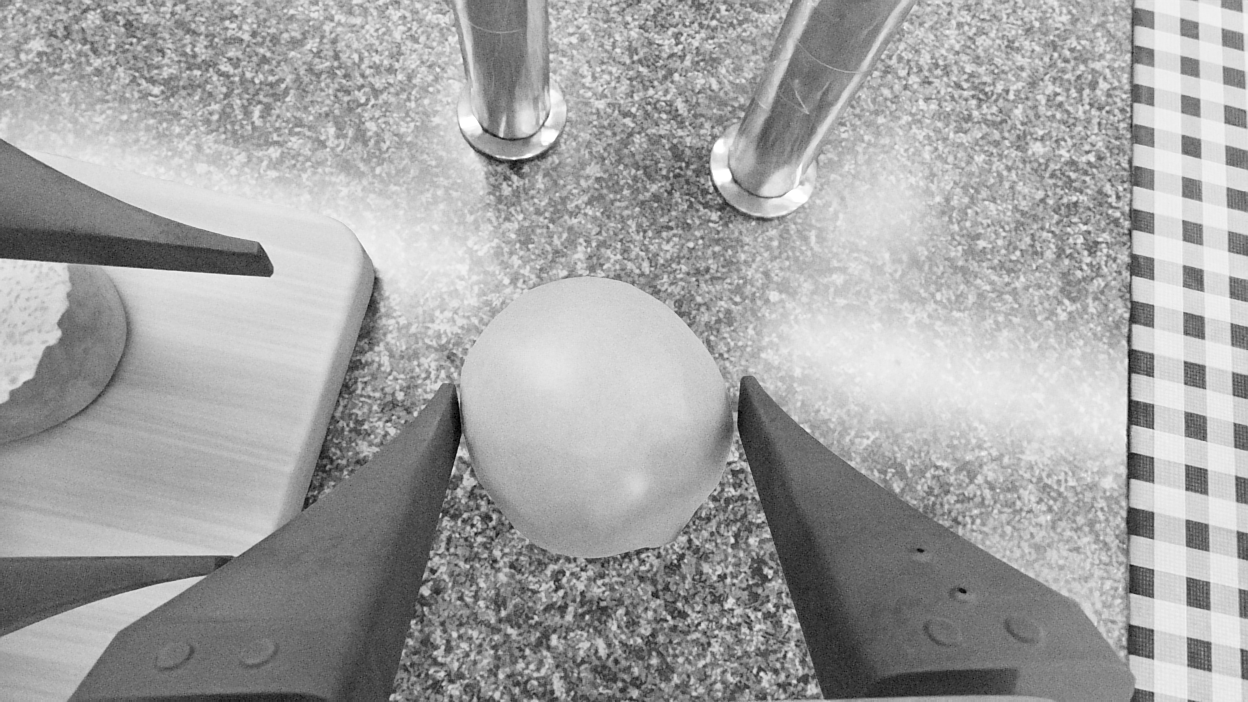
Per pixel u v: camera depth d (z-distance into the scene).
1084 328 0.274
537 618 0.233
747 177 0.264
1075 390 0.267
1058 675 0.096
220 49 0.279
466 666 0.227
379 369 0.250
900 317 0.270
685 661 0.233
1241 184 0.295
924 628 0.101
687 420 0.159
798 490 0.132
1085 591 0.248
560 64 0.288
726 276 0.269
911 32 0.305
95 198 0.161
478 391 0.165
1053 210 0.287
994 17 0.310
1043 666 0.095
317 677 0.095
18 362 0.196
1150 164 0.294
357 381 0.249
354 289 0.238
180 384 0.225
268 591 0.109
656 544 0.176
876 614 0.103
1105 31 0.312
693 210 0.275
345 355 0.243
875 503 0.127
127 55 0.275
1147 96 0.303
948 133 0.293
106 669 0.096
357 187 0.268
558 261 0.266
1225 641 0.245
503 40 0.218
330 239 0.241
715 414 0.167
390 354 0.252
